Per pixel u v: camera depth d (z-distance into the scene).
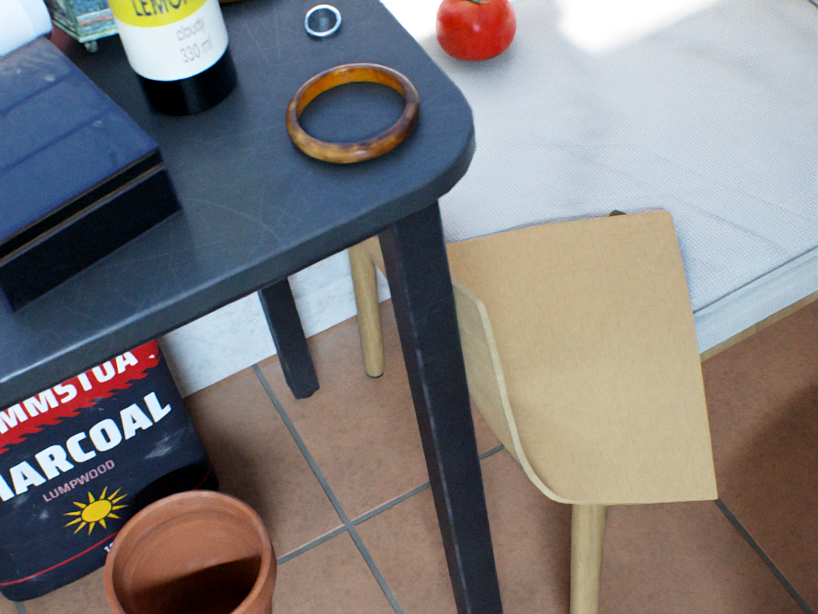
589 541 1.075
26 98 0.671
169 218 0.668
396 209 0.666
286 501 1.415
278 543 1.384
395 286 0.776
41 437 1.219
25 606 1.375
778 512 1.334
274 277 0.658
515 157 1.028
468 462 0.912
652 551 1.325
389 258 0.758
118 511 1.341
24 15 0.722
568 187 1.003
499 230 0.984
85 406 1.220
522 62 1.096
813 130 1.010
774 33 1.086
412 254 0.741
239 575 1.328
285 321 1.389
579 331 0.912
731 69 1.066
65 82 0.675
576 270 0.941
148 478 1.331
